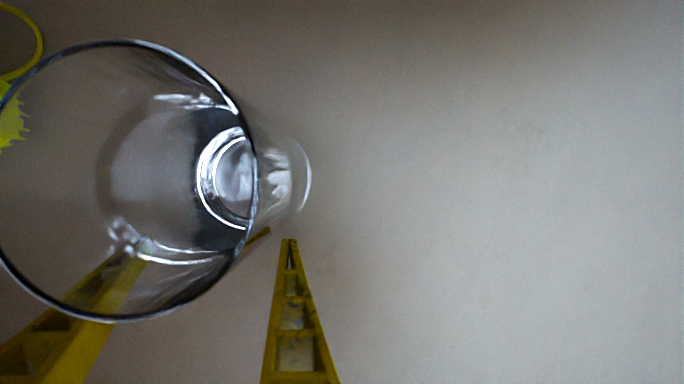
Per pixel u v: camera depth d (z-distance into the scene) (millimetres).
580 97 193
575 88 193
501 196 195
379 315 196
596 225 194
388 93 195
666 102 193
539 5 193
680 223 194
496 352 196
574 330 195
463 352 196
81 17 197
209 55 196
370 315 196
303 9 195
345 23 195
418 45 194
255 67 196
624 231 194
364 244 196
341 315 197
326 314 197
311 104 195
